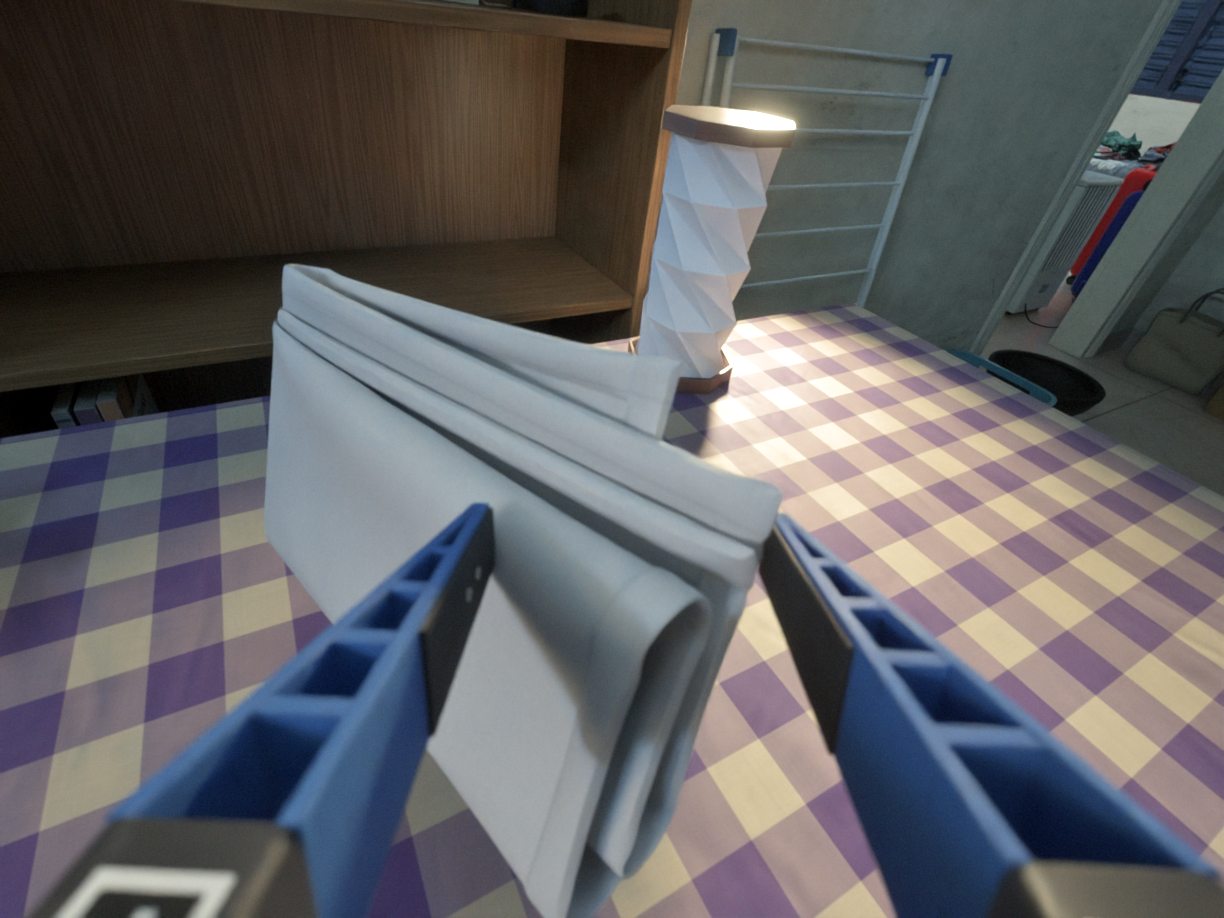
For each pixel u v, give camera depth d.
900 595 0.446
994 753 0.066
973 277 1.796
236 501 0.457
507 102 0.865
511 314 0.760
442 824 0.293
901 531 0.505
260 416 0.547
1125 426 2.147
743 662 0.385
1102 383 2.424
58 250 0.721
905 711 0.071
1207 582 0.491
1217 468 1.974
